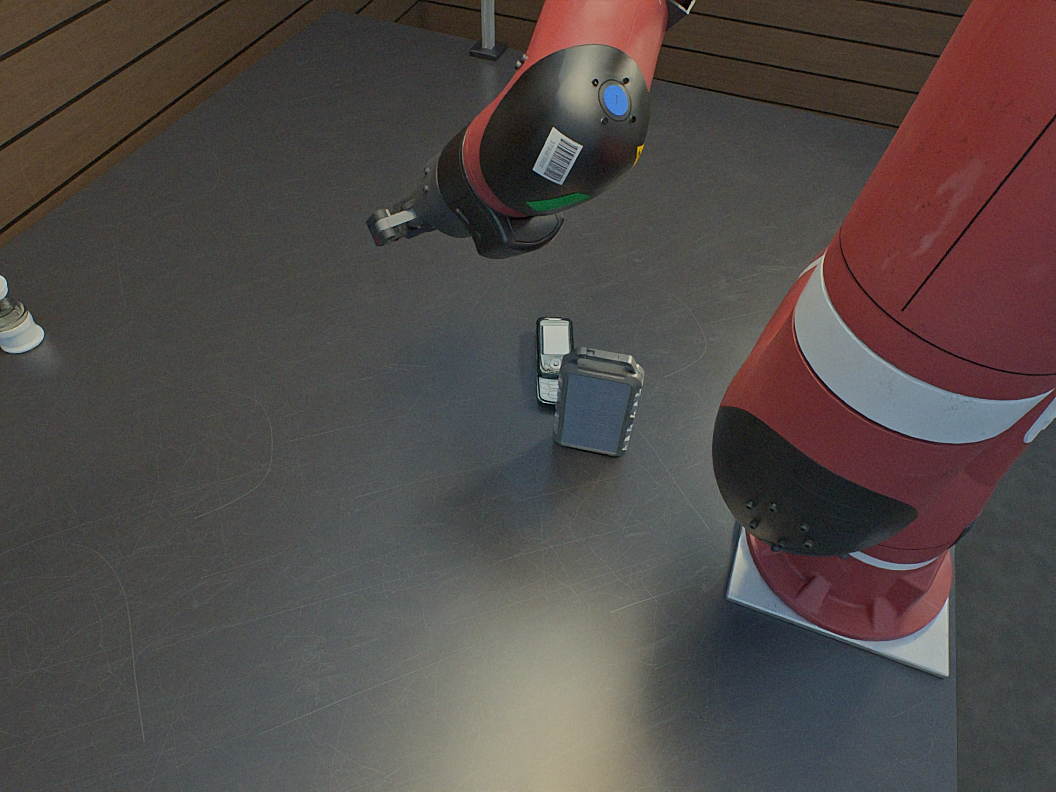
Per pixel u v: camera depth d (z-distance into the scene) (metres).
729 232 1.065
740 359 0.898
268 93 1.271
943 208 0.226
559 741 0.604
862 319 0.268
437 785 0.579
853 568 0.637
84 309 0.908
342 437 0.796
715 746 0.606
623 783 0.585
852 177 1.174
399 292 0.952
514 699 0.624
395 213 0.639
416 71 1.345
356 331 0.903
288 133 1.190
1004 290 0.224
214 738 0.594
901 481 0.311
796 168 1.184
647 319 0.938
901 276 0.247
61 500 0.732
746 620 0.679
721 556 0.721
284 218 1.044
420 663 0.641
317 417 0.813
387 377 0.856
